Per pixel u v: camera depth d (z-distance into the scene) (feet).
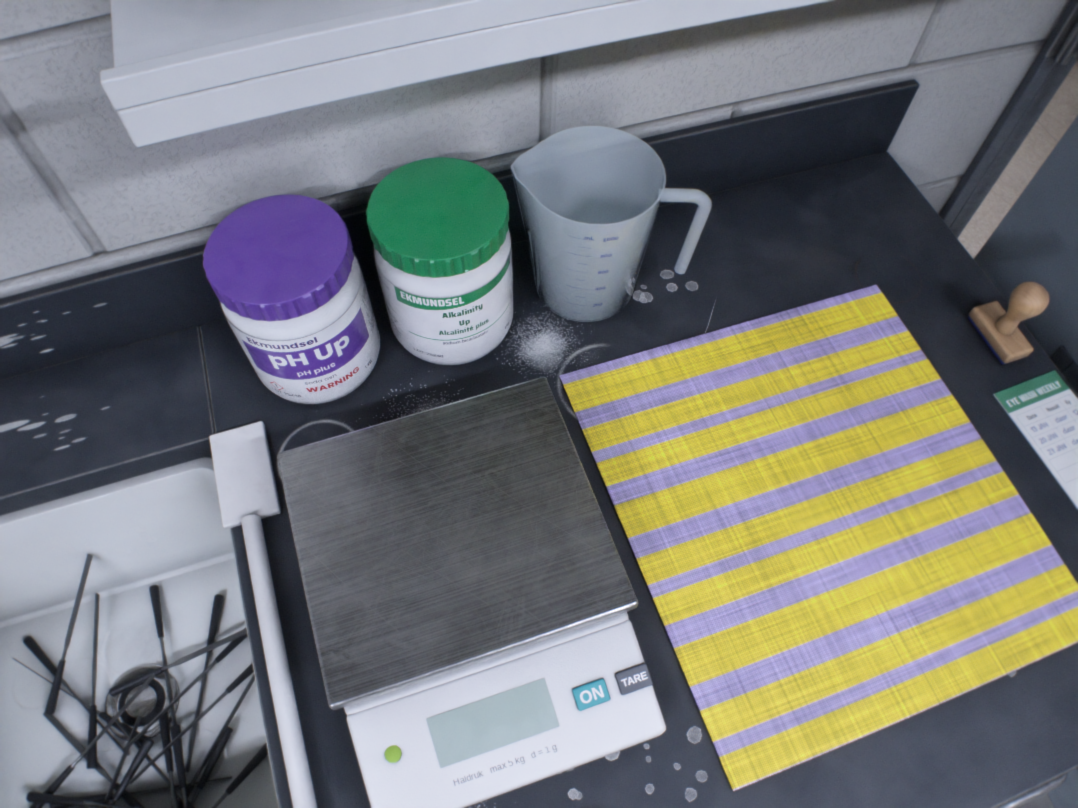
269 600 1.929
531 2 1.036
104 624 2.685
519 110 2.165
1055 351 3.048
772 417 2.238
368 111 2.003
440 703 1.713
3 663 2.610
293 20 1.060
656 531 2.065
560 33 1.093
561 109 2.210
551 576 1.785
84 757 2.446
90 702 2.553
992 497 2.115
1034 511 2.106
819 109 2.503
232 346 2.364
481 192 2.009
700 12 1.138
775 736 1.809
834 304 2.443
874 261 2.547
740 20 2.140
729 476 2.145
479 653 1.698
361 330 2.113
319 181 2.143
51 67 1.622
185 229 2.124
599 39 1.123
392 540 1.826
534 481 1.903
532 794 1.756
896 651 1.907
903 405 2.261
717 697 1.854
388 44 1.020
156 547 2.590
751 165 2.635
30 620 2.687
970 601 1.969
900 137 2.835
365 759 1.670
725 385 2.291
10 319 2.121
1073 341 2.947
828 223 2.629
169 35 1.046
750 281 2.499
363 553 1.809
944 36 2.450
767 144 2.569
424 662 1.687
